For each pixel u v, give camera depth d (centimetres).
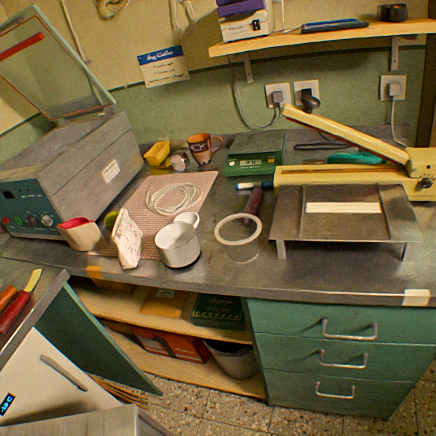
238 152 97.1
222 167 102.3
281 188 71.9
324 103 95.6
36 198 76.1
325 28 61.2
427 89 80.6
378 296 49.7
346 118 96.4
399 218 54.1
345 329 60.7
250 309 65.4
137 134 126.5
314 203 64.2
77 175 82.9
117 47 102.7
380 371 68.9
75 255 80.3
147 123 121.4
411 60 77.6
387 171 66.0
